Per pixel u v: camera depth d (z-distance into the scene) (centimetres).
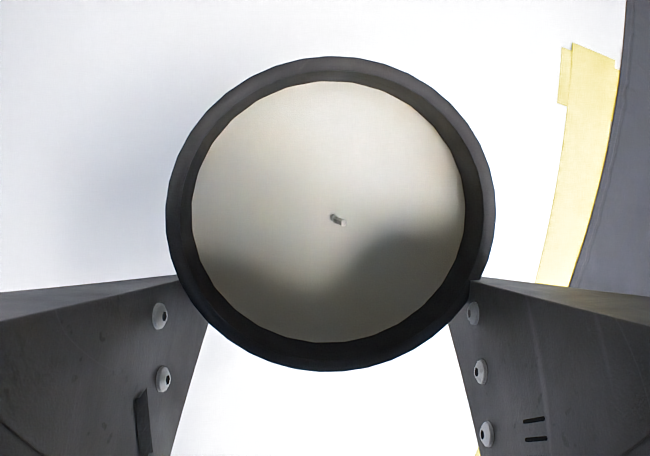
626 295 5.6
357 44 17.1
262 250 10.2
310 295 10.5
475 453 21.1
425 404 20.2
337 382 19.5
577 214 19.2
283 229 10.2
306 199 10.1
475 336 8.9
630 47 17.9
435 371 19.9
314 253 10.4
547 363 5.5
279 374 19.2
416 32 17.2
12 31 15.6
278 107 9.7
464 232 10.3
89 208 17.3
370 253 10.5
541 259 19.4
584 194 19.0
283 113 9.7
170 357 8.5
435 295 10.5
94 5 15.8
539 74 17.9
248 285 10.3
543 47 17.7
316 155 10.0
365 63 8.5
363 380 19.6
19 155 16.6
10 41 15.6
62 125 16.6
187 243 9.3
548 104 18.2
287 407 19.6
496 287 7.9
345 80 9.4
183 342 9.4
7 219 17.0
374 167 10.1
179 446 19.6
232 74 16.9
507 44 17.5
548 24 17.5
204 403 19.2
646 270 20.1
